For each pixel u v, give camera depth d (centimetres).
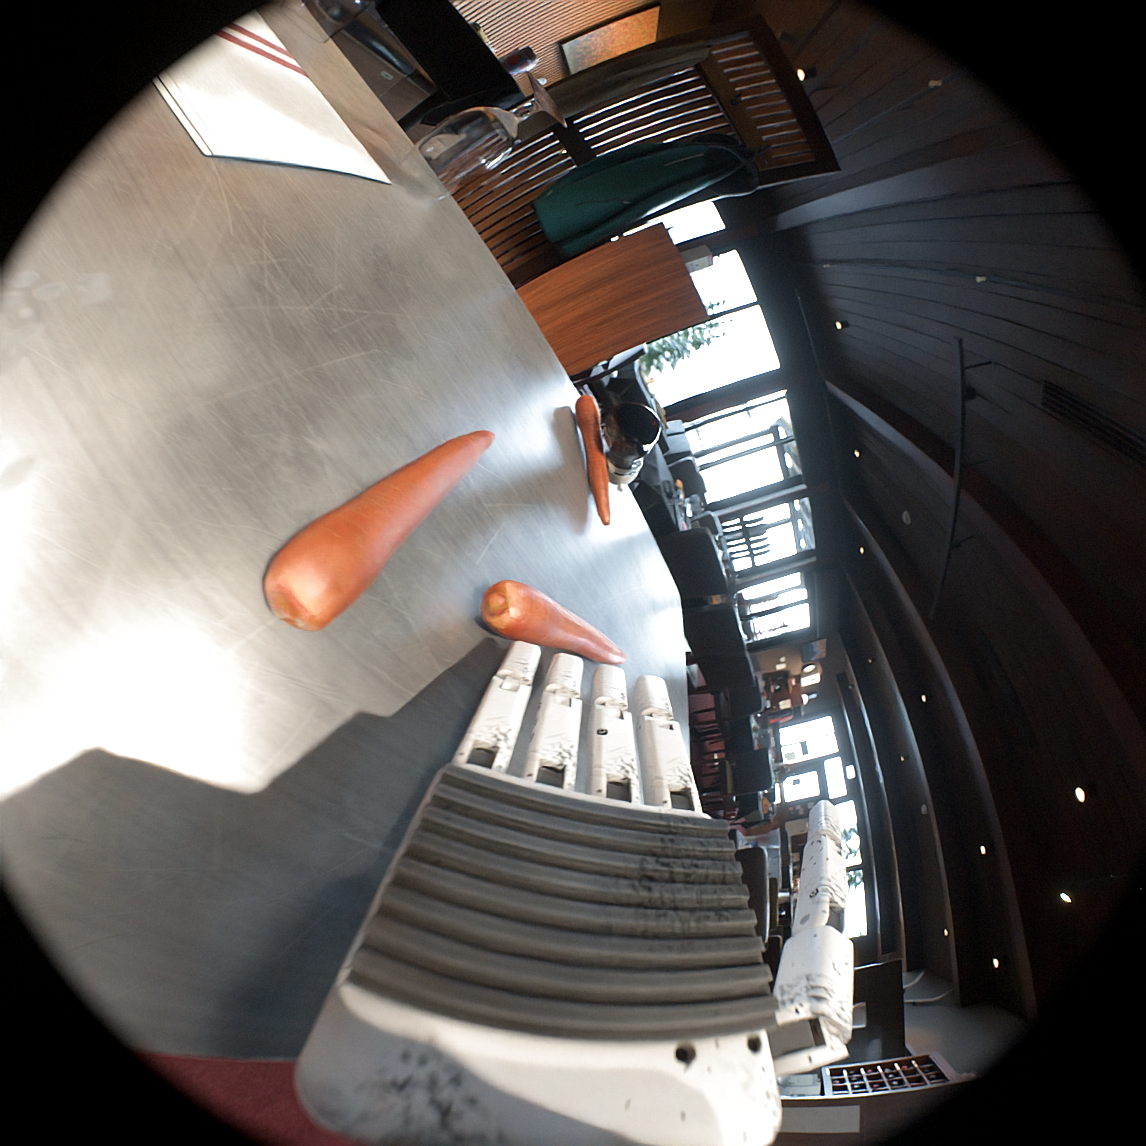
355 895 8.0
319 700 10.0
